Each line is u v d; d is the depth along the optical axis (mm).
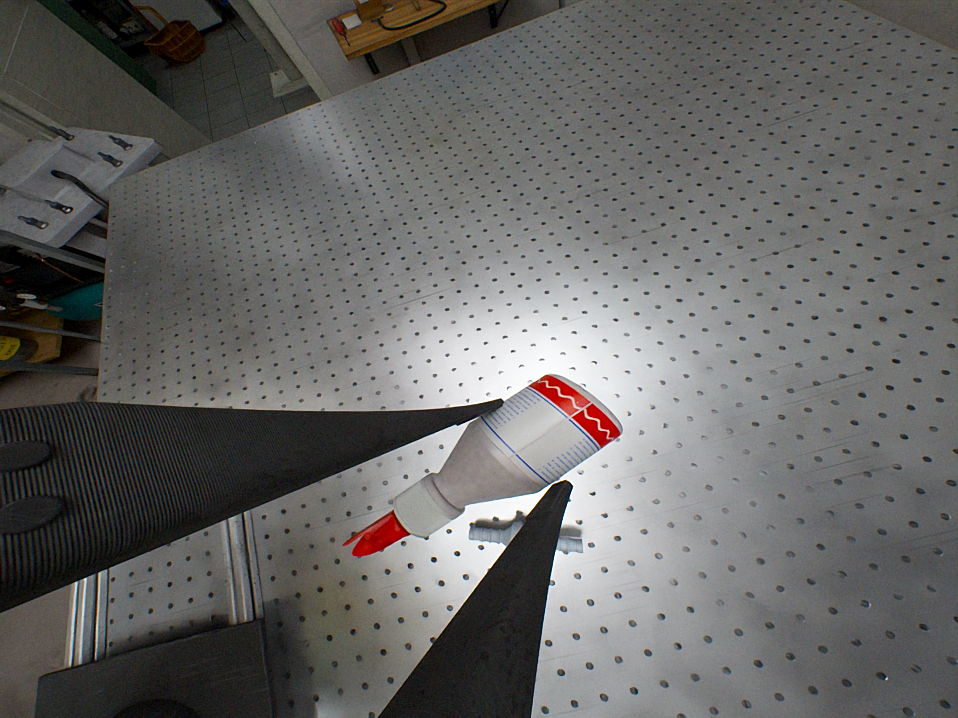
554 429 124
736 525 278
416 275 436
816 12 473
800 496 277
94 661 315
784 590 258
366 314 428
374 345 409
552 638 274
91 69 1420
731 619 258
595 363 360
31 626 1277
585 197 431
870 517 264
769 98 433
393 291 434
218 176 602
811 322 325
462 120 532
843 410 294
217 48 2809
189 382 442
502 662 57
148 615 342
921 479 267
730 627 256
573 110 493
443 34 1123
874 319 315
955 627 234
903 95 397
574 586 284
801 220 365
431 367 384
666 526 287
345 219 499
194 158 638
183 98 2599
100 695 299
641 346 347
